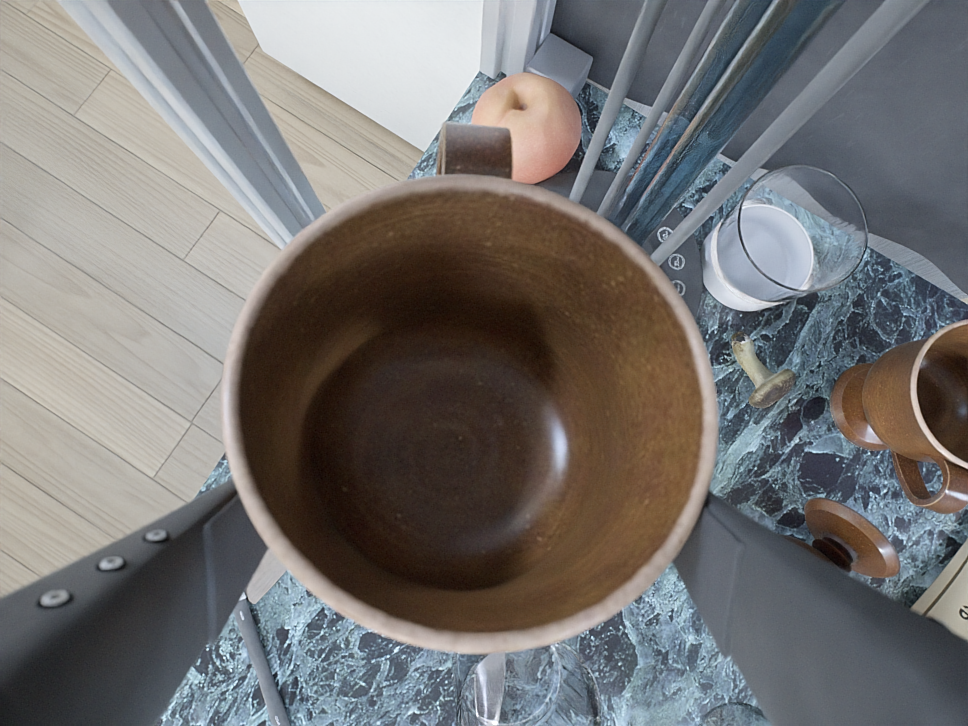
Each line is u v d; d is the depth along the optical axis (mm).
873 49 136
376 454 170
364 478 166
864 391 423
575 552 131
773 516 460
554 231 139
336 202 1389
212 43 141
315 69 1248
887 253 671
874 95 386
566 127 422
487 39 457
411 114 1178
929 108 371
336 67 1183
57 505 1268
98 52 1414
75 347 1316
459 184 131
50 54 1408
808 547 394
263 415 116
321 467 159
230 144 168
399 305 161
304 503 118
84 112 1392
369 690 430
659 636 444
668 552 109
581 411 173
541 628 101
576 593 111
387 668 433
